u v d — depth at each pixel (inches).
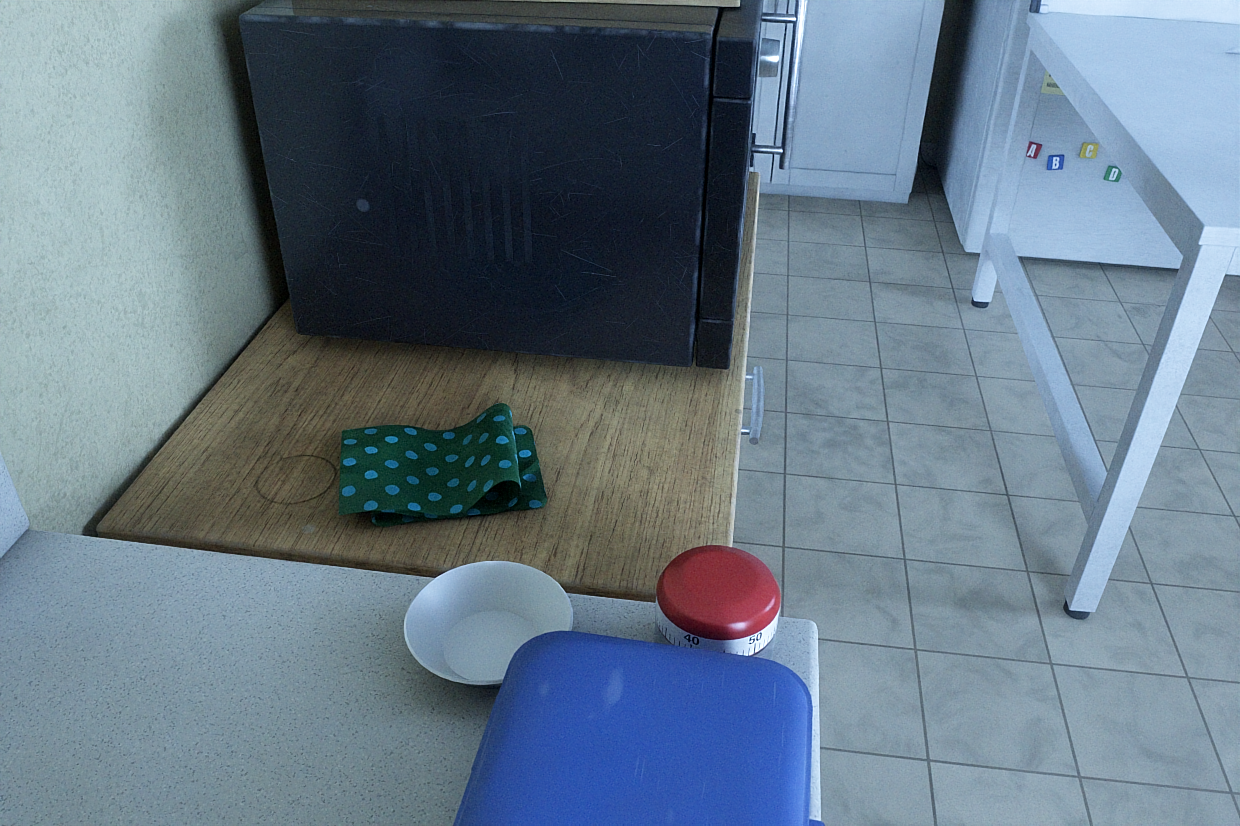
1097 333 103.93
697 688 16.99
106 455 29.00
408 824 18.08
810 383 95.69
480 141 30.63
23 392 25.25
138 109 28.93
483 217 32.06
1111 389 95.32
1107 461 86.10
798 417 91.11
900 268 115.50
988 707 64.68
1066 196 110.00
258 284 37.36
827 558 76.08
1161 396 60.22
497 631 21.72
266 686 20.61
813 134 125.85
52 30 24.96
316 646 21.51
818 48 119.94
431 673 20.95
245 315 36.59
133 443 30.30
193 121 31.90
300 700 20.33
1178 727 63.29
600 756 15.87
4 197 23.92
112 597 22.60
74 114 26.16
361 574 23.32
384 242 33.09
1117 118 68.05
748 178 45.81
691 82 28.72
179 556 23.73
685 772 15.64
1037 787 59.77
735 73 28.39
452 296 33.87
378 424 32.22
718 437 31.80
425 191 31.83
